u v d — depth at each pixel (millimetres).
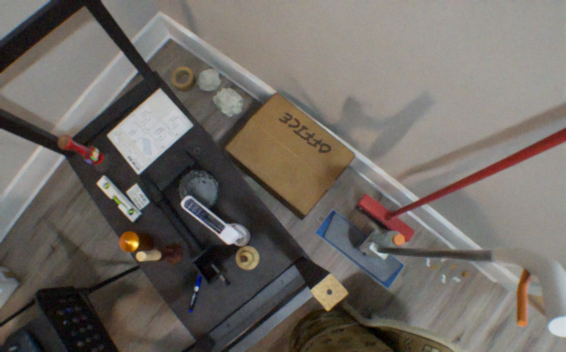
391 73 811
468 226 1248
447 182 1081
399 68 773
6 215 1456
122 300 1467
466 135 805
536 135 631
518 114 623
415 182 1262
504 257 468
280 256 1199
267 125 1334
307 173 1302
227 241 914
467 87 667
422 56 685
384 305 1458
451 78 679
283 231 1213
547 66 491
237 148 1320
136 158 1259
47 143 1095
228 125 1598
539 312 1440
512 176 801
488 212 1045
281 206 1534
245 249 1186
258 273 1189
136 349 1430
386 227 1481
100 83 1483
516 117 633
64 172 1567
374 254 1238
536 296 1448
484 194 973
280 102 1350
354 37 788
